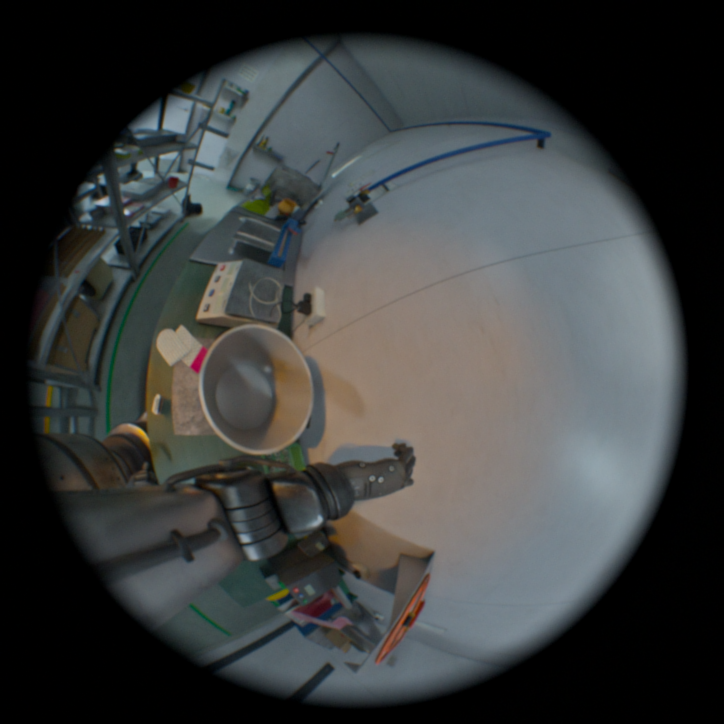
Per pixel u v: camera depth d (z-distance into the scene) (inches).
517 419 6.16
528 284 5.11
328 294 19.81
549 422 4.00
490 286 7.63
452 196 7.59
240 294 14.98
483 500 6.28
